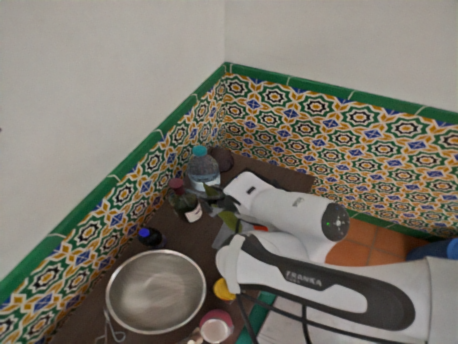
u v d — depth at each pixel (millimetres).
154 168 845
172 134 841
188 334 701
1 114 372
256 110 1104
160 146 810
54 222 572
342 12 661
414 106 808
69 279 712
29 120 413
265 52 848
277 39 792
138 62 565
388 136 966
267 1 703
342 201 1546
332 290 287
